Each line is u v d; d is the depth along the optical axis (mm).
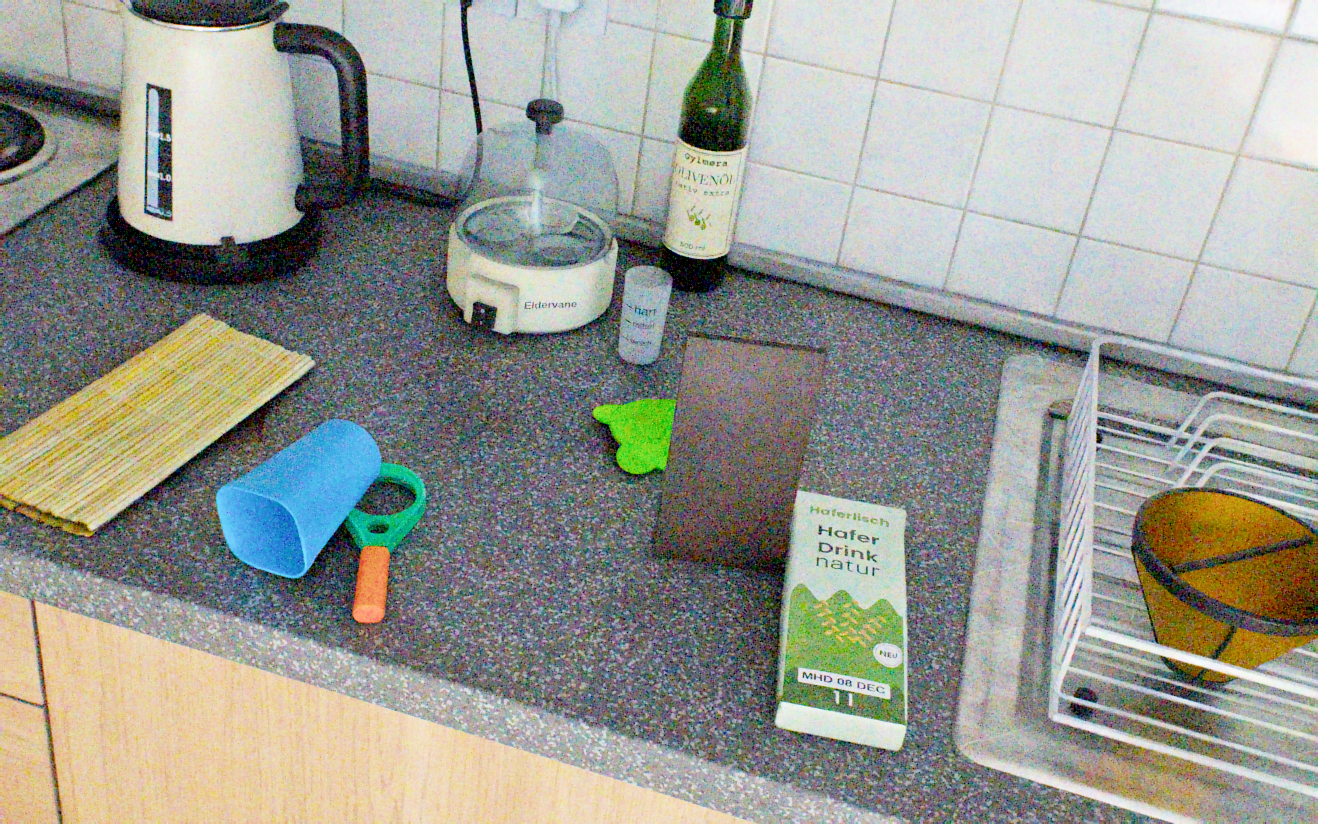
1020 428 1169
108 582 895
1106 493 1117
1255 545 945
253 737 991
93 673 1004
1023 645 946
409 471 1005
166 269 1194
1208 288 1250
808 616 915
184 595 891
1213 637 863
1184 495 942
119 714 1019
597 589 943
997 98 1220
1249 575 945
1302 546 925
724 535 965
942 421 1168
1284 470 1170
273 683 959
